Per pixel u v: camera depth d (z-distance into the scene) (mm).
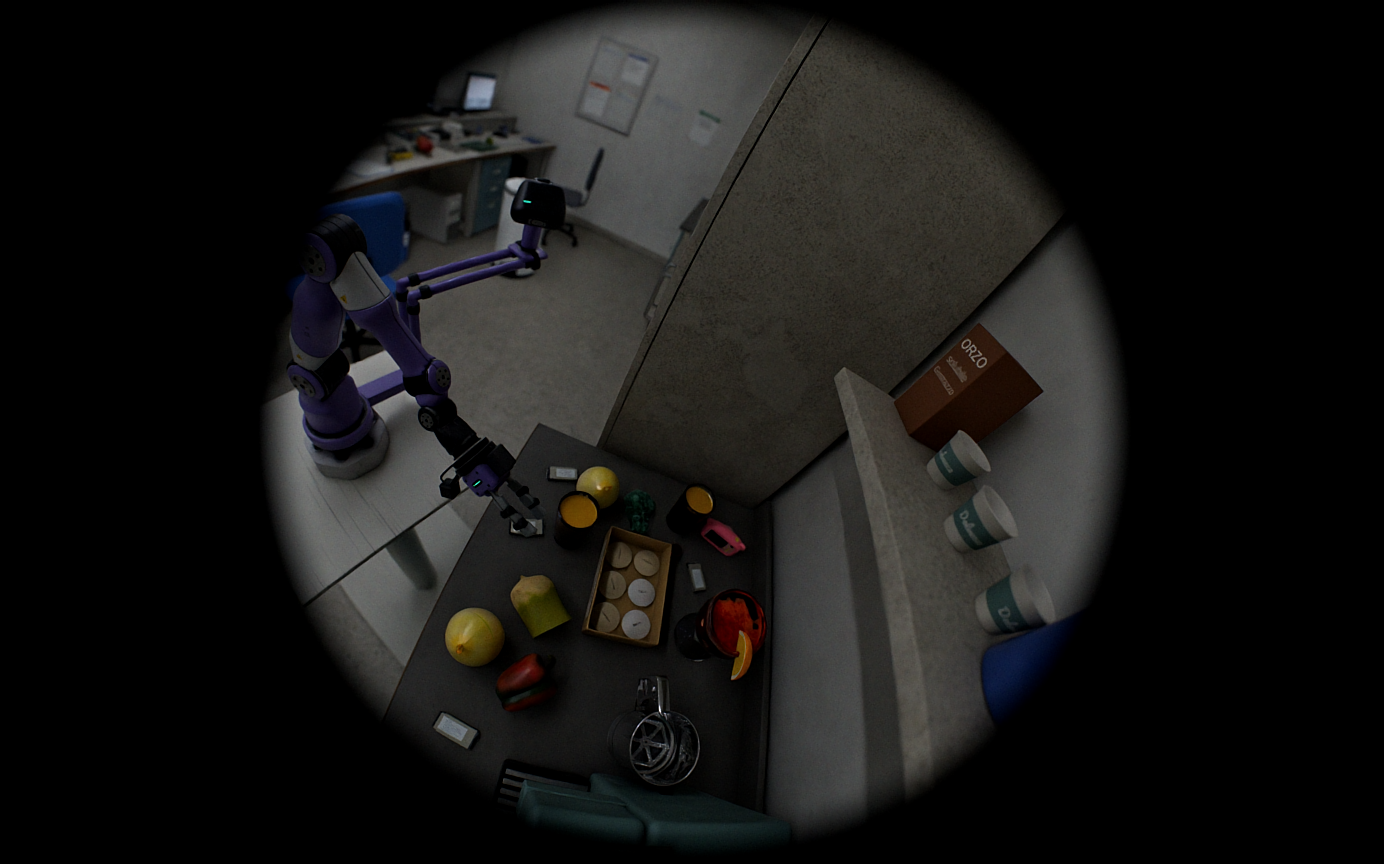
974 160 345
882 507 284
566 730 441
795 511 817
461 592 500
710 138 2876
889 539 262
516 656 480
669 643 606
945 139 338
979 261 436
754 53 2292
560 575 599
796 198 433
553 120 2835
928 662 191
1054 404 344
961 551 290
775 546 829
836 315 545
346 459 468
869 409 389
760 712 534
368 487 501
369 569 1025
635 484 803
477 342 1964
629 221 3543
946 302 493
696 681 578
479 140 2271
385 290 321
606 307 2808
